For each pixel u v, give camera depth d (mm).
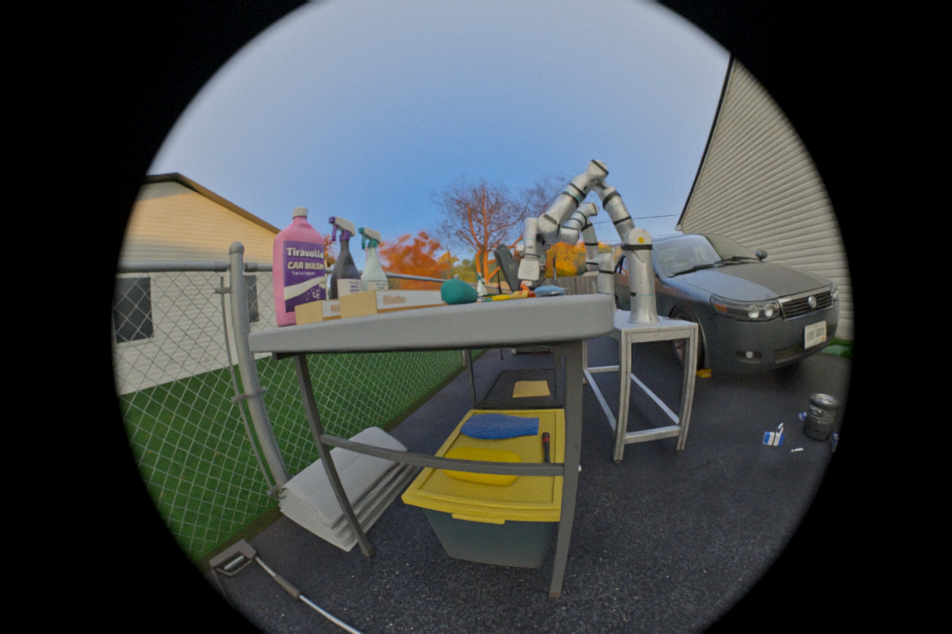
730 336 1274
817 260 1565
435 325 268
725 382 1452
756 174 2411
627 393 929
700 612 225
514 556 531
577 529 658
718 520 464
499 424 874
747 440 760
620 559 489
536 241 1222
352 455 913
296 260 441
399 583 485
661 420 1232
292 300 438
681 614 246
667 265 3976
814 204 1371
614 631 275
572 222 1457
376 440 1072
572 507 378
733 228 3616
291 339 337
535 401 1075
